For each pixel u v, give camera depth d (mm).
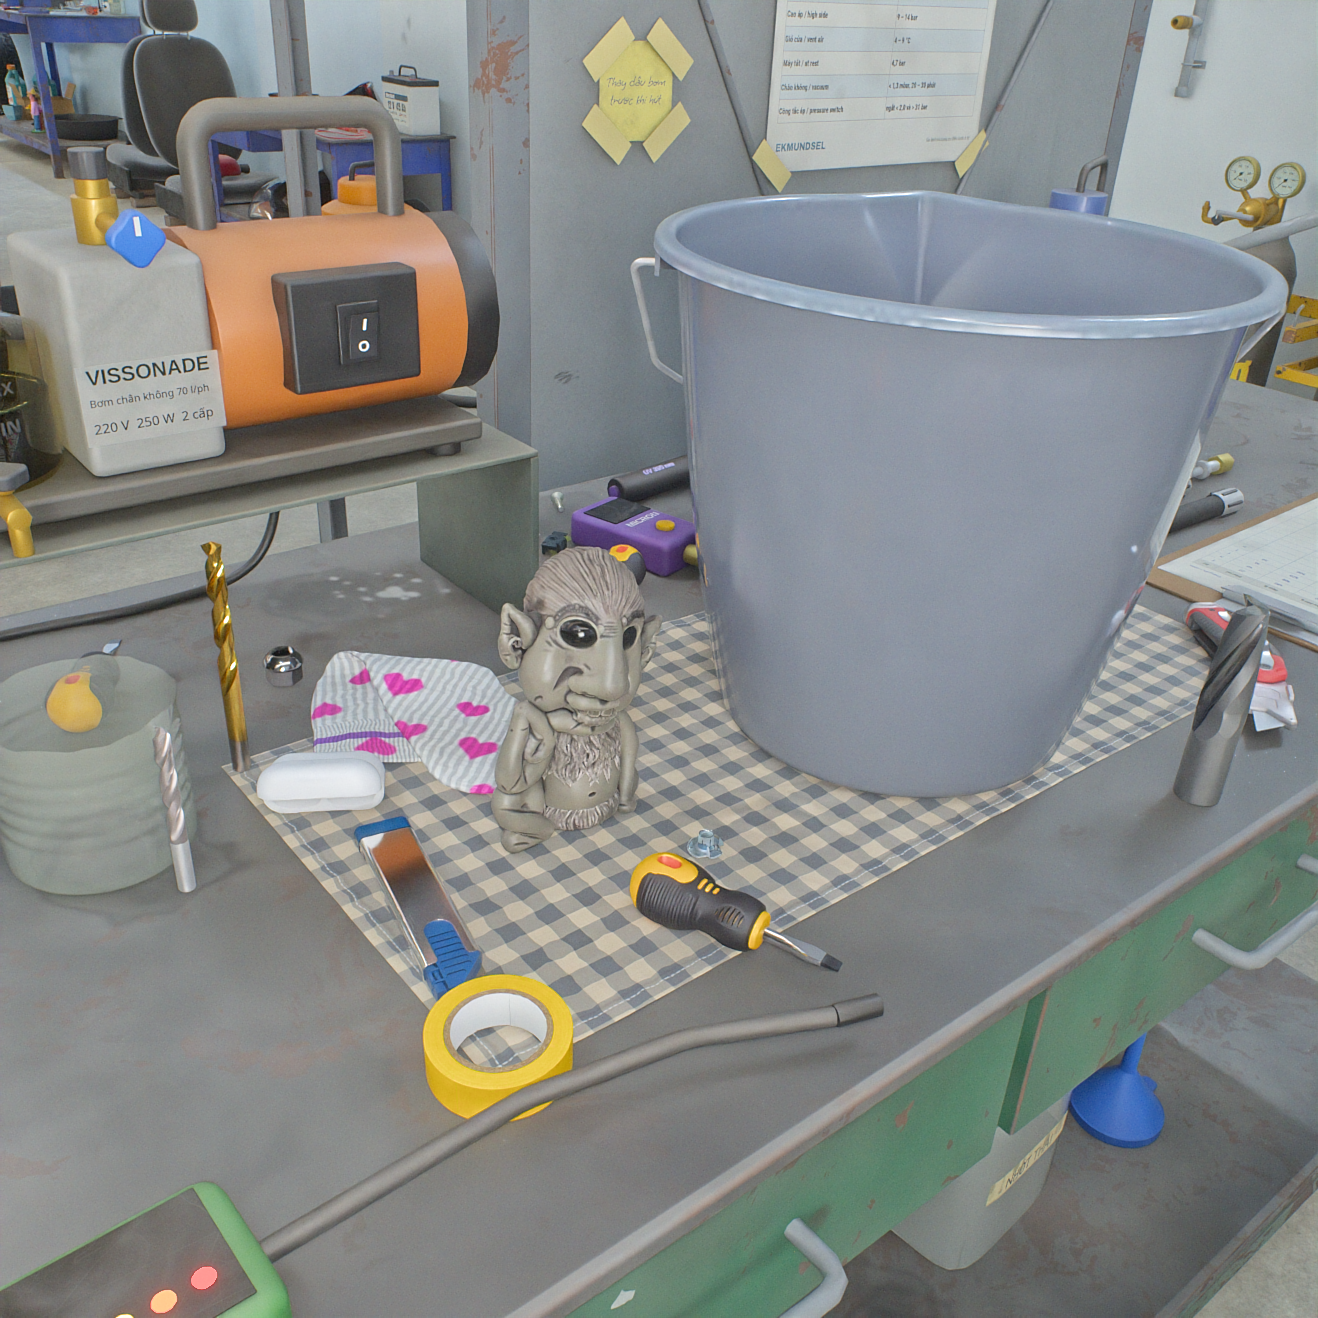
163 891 593
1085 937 595
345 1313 414
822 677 637
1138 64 1444
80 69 8451
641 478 1039
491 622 849
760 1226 520
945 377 526
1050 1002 621
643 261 642
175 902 587
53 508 618
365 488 706
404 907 573
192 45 6216
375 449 716
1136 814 686
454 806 661
